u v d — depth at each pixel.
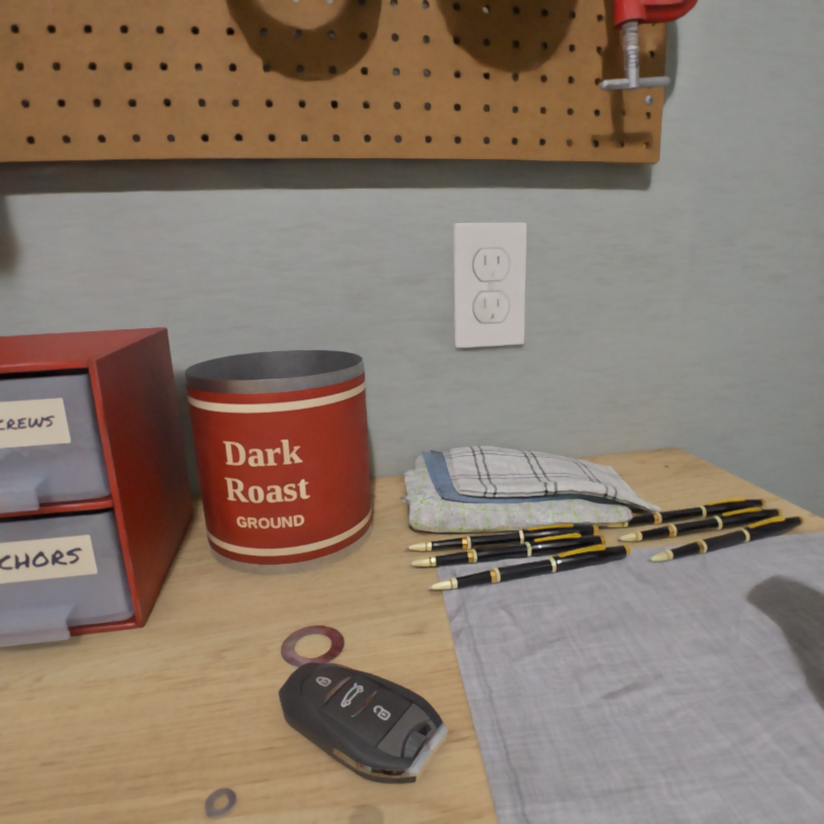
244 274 0.471
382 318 0.504
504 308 0.517
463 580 0.345
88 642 0.304
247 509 0.359
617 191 0.517
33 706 0.257
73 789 0.214
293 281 0.480
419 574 0.367
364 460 0.400
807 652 0.278
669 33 0.490
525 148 0.467
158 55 0.397
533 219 0.508
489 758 0.225
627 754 0.225
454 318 0.514
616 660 0.280
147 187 0.439
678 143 0.517
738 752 0.222
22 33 0.376
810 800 0.199
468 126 0.453
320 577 0.366
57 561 0.297
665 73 0.498
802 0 0.506
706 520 0.409
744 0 0.495
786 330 0.594
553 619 0.315
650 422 0.588
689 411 0.594
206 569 0.379
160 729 0.244
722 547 0.382
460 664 0.281
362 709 0.237
